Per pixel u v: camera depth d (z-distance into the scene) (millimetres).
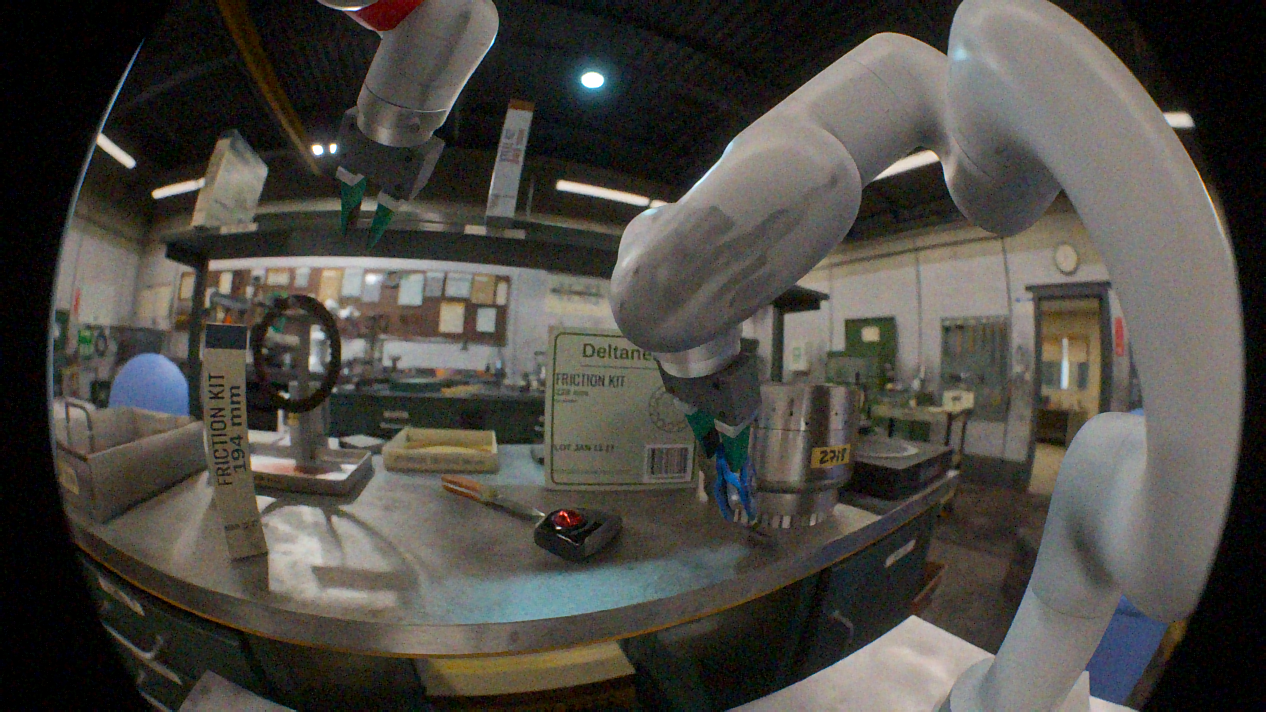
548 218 4900
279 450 451
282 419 1892
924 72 130
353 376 2998
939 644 255
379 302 3930
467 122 3835
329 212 609
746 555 368
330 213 610
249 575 156
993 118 77
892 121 156
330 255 614
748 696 465
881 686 224
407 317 4112
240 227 371
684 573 332
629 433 585
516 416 1963
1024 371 2562
